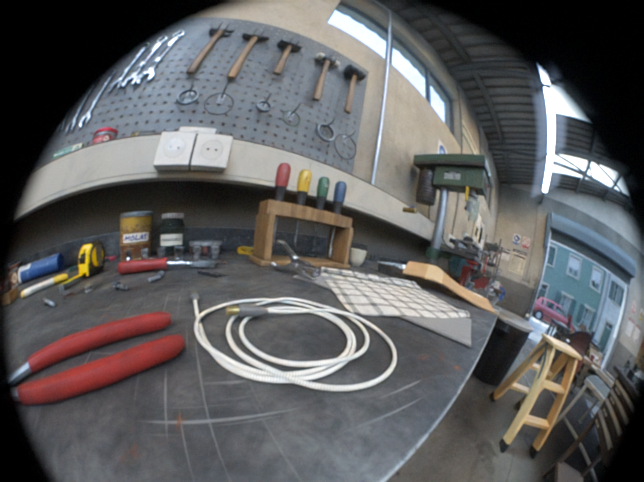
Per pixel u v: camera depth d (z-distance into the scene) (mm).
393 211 745
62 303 85
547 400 1091
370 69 472
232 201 533
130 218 275
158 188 365
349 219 494
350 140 644
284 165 348
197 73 187
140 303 144
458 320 250
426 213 1221
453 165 718
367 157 751
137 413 52
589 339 913
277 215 399
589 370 1076
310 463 59
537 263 2736
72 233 199
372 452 66
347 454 64
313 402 90
